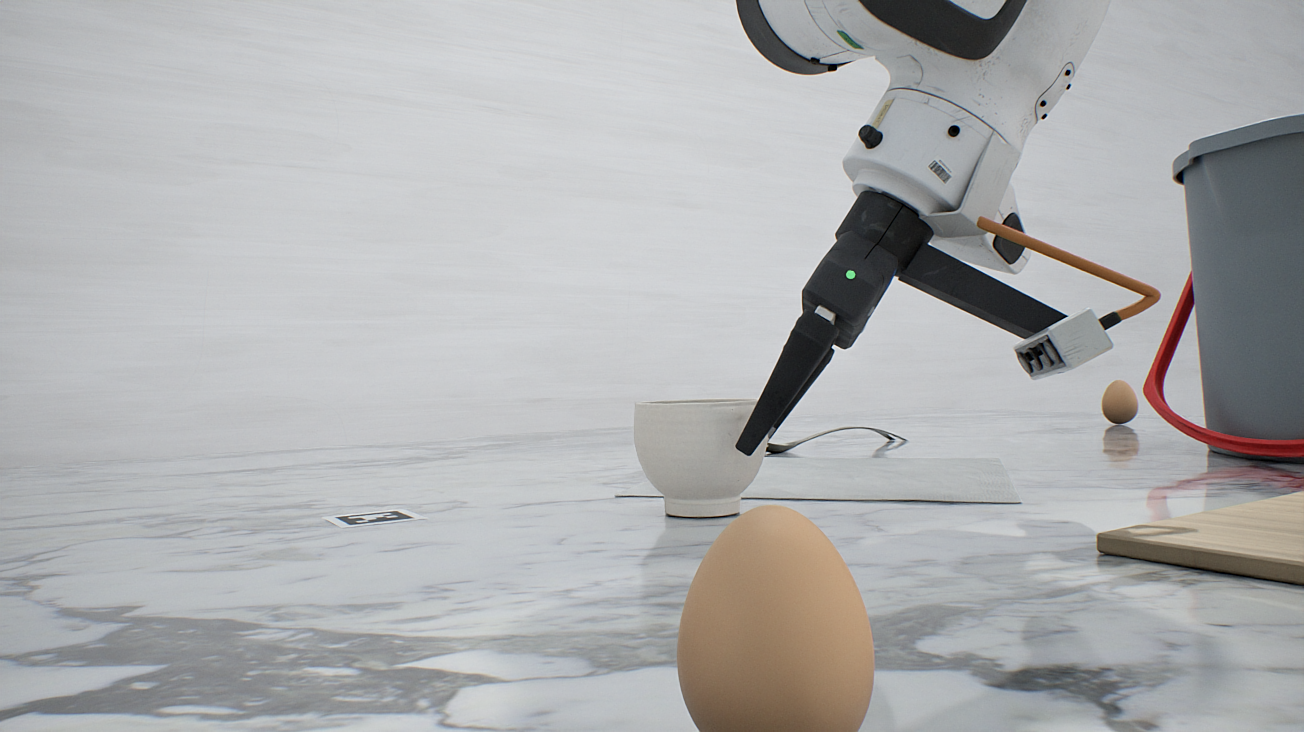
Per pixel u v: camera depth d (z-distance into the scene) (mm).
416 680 268
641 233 1551
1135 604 329
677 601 350
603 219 1511
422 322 1343
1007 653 278
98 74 1125
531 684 262
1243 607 322
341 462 948
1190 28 2532
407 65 1335
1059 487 631
